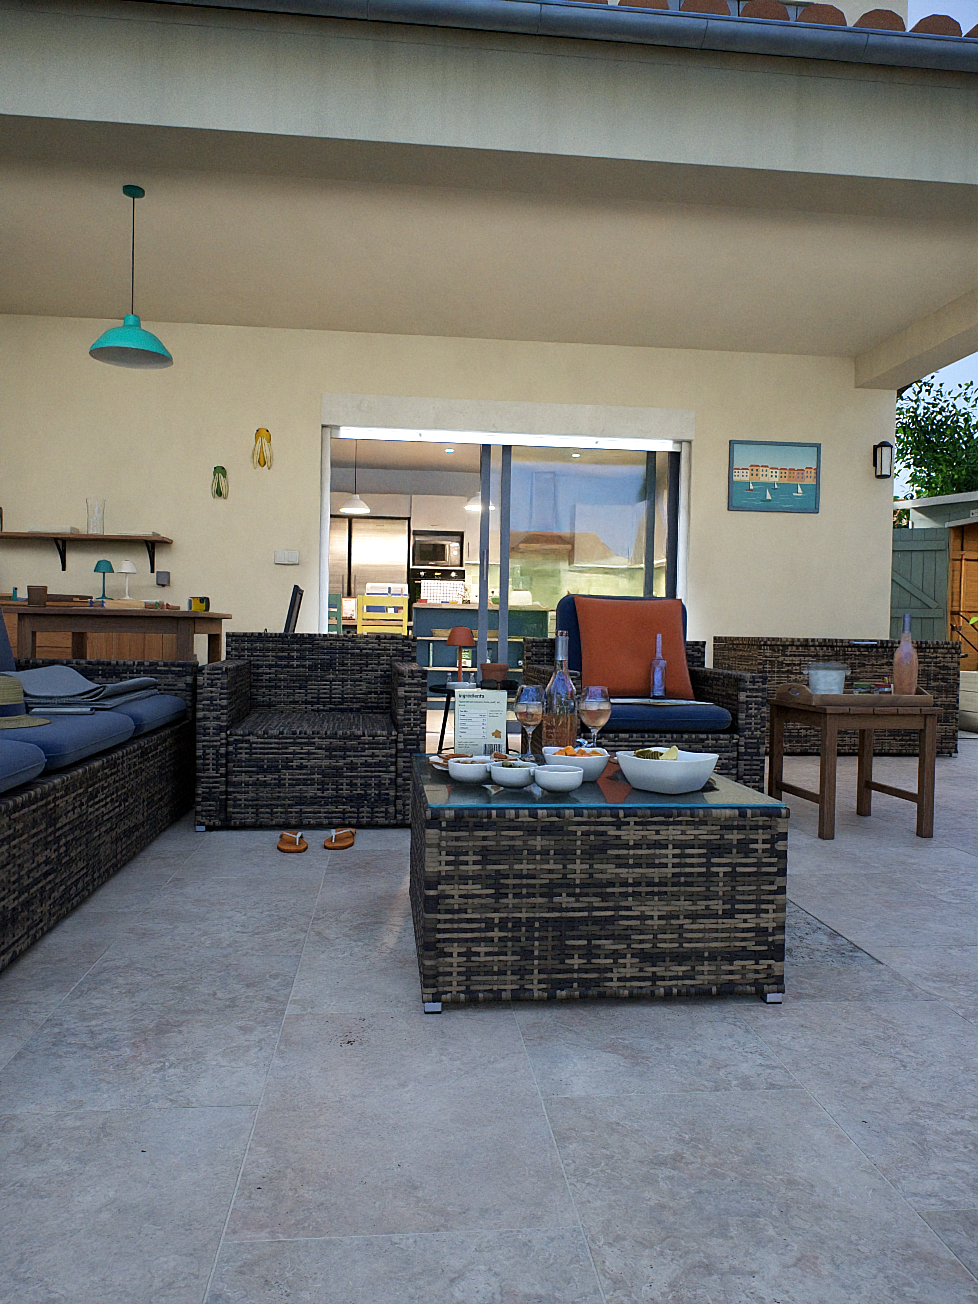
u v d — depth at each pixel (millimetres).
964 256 4486
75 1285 952
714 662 5973
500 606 6116
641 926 1678
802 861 2814
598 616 3593
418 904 1875
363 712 3751
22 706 2229
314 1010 1648
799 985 1813
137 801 2663
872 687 5322
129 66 3068
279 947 1968
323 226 4294
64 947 1942
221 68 3097
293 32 3117
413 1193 1120
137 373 5692
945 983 1838
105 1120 1270
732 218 4127
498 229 4289
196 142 3187
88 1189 1114
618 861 1670
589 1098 1356
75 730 2208
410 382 5858
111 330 3877
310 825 3187
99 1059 1446
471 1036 1556
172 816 3098
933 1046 1552
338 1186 1131
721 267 4679
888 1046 1549
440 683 8029
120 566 5382
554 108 3211
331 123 3137
